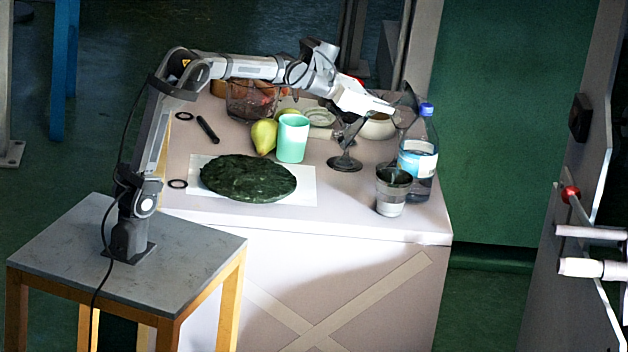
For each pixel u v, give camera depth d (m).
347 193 3.328
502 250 4.709
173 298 2.834
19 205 4.698
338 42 5.993
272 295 3.274
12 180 4.848
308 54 3.070
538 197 4.594
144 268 2.925
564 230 2.836
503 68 4.579
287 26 6.430
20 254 2.922
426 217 3.263
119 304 2.833
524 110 4.585
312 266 3.239
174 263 2.955
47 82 5.602
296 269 3.242
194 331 3.318
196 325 3.311
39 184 4.843
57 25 4.942
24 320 2.977
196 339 3.328
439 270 3.245
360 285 3.262
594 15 4.589
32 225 4.590
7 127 4.937
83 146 5.135
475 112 4.577
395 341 3.333
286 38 6.297
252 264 3.236
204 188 3.272
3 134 4.920
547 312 3.233
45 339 4.025
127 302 2.821
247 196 3.212
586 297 2.941
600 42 3.009
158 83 2.840
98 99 5.510
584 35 4.589
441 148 4.574
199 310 3.292
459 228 4.583
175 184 3.277
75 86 5.483
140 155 2.885
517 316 4.405
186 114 3.625
